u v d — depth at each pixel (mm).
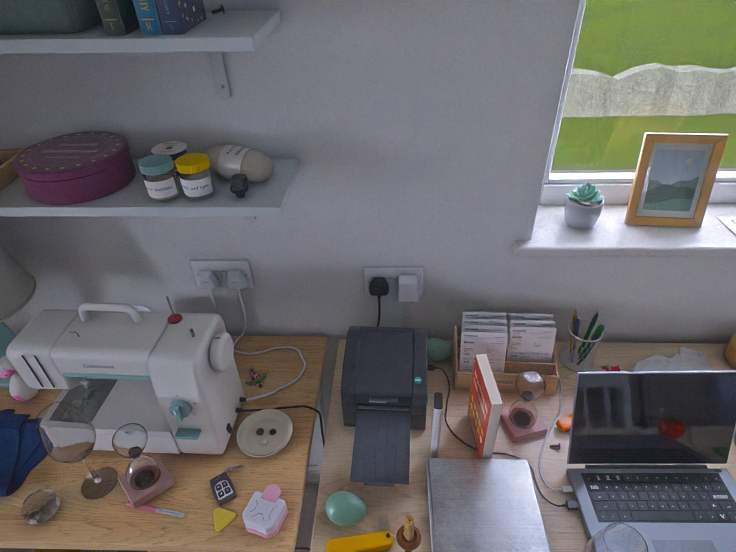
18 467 1058
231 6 888
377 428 1052
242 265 1233
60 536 949
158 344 943
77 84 985
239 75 960
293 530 943
